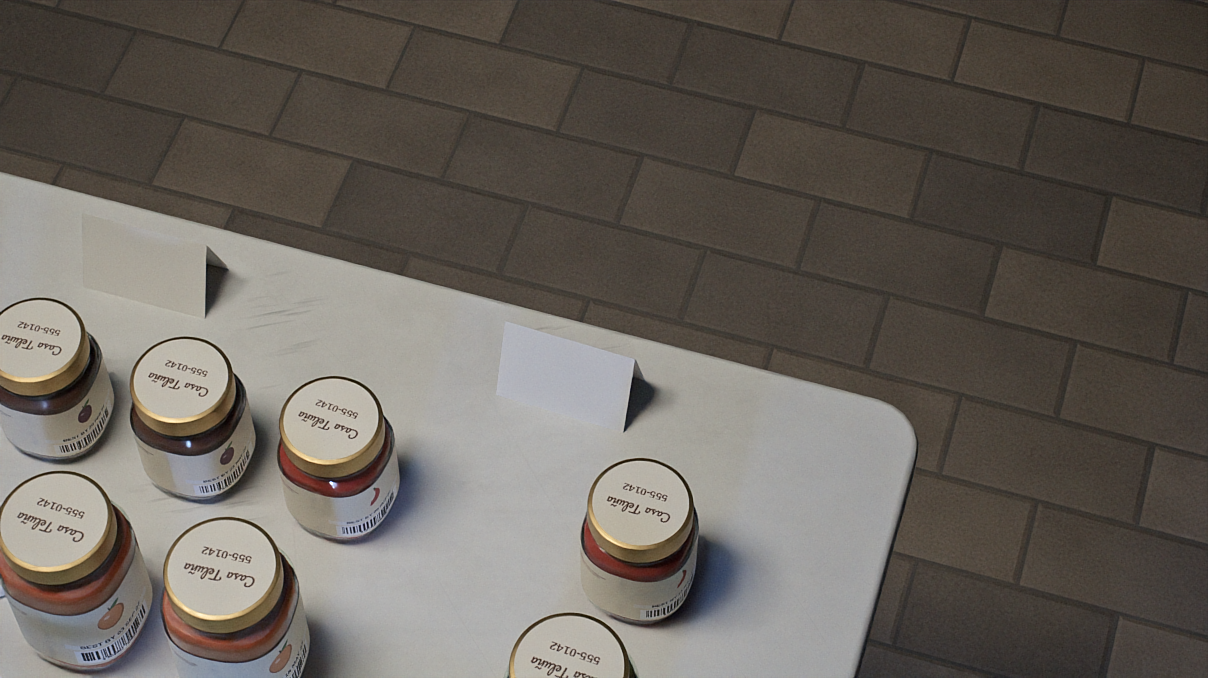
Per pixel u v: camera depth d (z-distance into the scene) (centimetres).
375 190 266.2
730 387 165.1
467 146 269.6
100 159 268.3
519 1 281.2
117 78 274.6
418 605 155.9
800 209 265.2
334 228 263.4
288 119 271.6
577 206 265.2
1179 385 253.1
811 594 156.5
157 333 167.2
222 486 158.3
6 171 267.4
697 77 275.2
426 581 156.9
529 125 271.3
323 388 153.3
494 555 158.0
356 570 157.3
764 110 272.7
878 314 257.7
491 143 269.9
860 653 154.5
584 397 162.5
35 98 273.0
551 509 159.8
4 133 270.2
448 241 262.6
